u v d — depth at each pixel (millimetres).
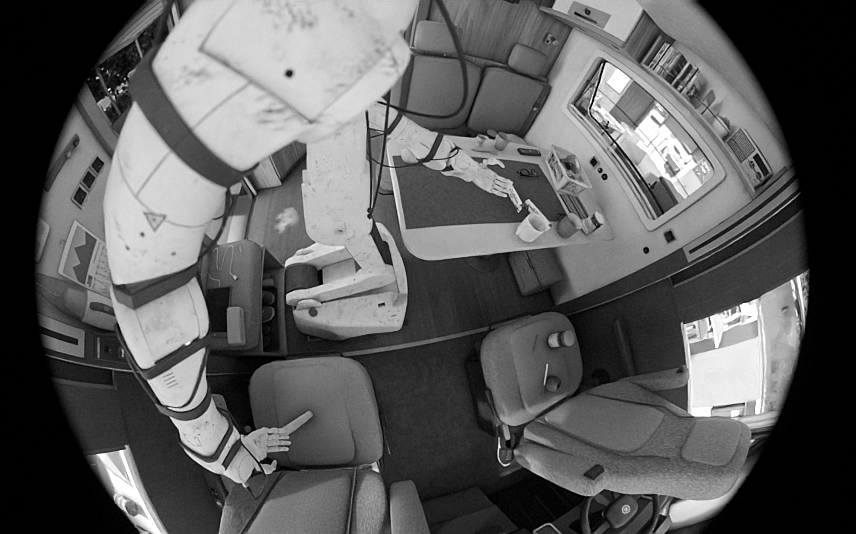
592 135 949
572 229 764
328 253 905
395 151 863
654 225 706
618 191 894
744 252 212
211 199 90
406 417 1123
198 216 89
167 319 110
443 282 1477
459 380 1252
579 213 925
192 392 143
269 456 555
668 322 559
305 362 750
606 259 1058
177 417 125
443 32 736
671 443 225
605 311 918
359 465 640
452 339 1343
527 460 474
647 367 640
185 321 129
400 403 1151
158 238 70
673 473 142
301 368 727
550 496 797
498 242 764
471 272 1538
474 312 1432
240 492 298
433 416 1146
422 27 701
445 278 1490
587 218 842
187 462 273
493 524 562
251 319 796
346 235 518
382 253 772
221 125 59
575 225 806
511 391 811
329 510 336
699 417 214
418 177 819
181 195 68
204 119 51
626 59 498
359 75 75
